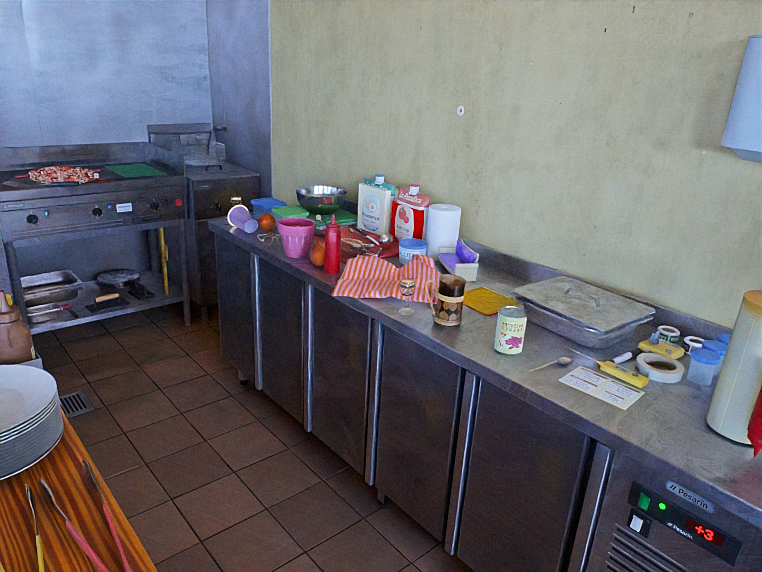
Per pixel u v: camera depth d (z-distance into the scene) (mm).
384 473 1974
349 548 1983
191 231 3312
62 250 3424
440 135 2301
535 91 1940
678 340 1686
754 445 1164
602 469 1294
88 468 950
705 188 1602
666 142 1655
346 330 1972
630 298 1805
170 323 3521
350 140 2735
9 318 1084
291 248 2160
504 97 2038
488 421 1548
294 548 1970
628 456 1221
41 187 2788
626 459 1254
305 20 2809
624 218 1796
